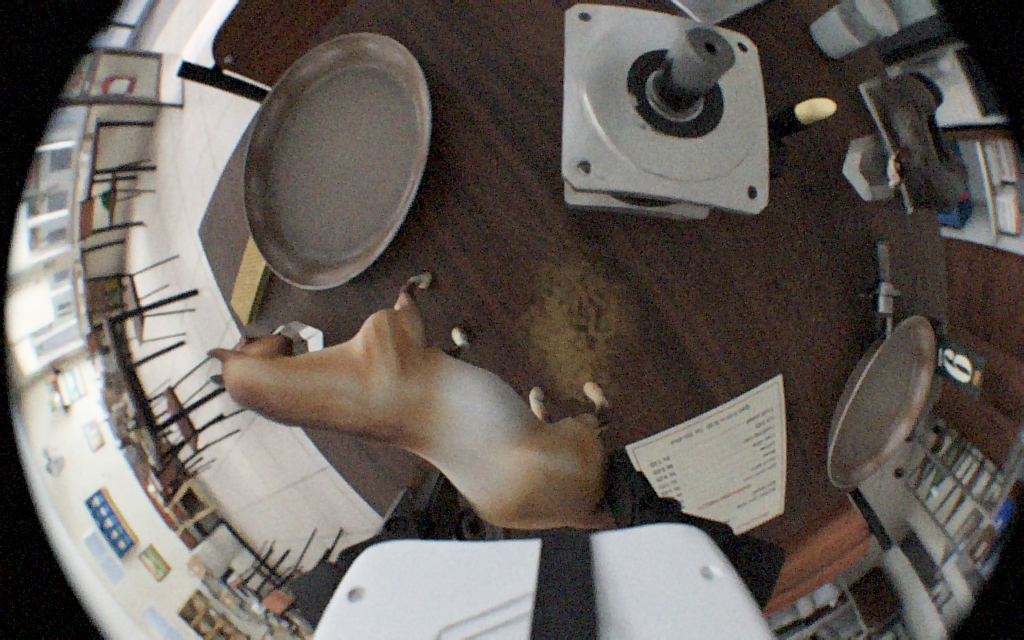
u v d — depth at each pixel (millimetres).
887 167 101
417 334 131
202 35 629
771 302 186
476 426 109
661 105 86
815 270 172
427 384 113
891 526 1137
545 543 65
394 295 224
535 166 184
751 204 95
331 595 59
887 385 177
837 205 152
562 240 197
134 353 1924
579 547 63
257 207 197
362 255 206
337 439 285
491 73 166
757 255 179
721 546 72
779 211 166
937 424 804
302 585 59
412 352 120
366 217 202
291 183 200
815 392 200
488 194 193
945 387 562
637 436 233
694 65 57
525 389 233
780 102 138
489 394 119
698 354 207
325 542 1798
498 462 106
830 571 208
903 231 136
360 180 194
